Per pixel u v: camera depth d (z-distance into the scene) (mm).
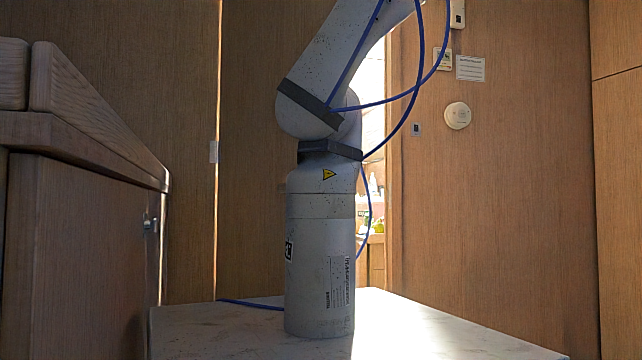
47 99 217
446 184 1491
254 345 453
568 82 1693
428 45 1502
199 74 1253
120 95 1183
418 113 1473
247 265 1064
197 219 1227
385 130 1453
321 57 477
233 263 1132
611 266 1610
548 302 1598
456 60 1535
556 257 1622
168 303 1190
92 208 336
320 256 483
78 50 1157
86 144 283
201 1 1267
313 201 487
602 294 1643
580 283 1651
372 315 581
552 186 1637
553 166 1644
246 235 1076
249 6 1119
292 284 495
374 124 4739
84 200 311
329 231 486
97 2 1179
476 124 1545
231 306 628
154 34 1221
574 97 1698
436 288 1455
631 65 1554
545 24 1674
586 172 1694
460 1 1527
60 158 271
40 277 227
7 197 219
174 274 1199
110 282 413
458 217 1498
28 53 219
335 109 475
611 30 1633
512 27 1623
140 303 641
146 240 697
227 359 412
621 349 1565
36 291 222
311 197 488
